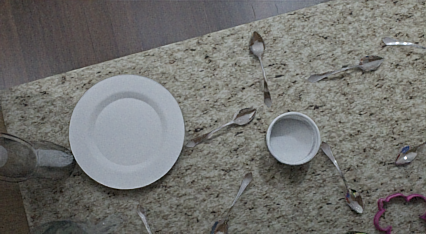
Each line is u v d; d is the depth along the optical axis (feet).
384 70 3.137
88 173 3.018
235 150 3.090
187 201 3.059
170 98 3.064
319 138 2.941
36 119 3.115
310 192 3.062
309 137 3.070
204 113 3.114
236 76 3.137
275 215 3.049
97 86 3.073
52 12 6.275
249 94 3.125
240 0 6.280
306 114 3.111
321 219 3.045
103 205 3.059
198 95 3.126
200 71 3.141
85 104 3.065
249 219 3.047
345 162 3.080
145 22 6.257
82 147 3.040
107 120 3.096
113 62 3.150
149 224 3.046
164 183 3.071
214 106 3.118
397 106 3.114
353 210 3.050
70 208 3.058
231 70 3.141
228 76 3.137
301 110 3.114
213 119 3.110
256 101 3.121
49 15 6.271
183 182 3.071
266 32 3.165
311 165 3.079
